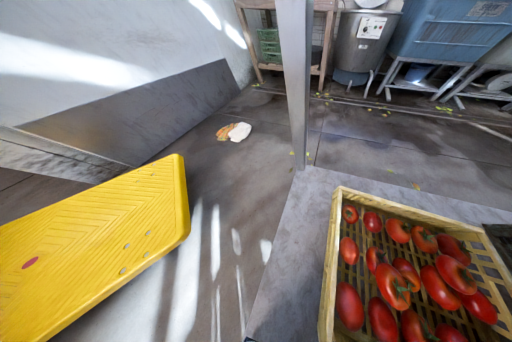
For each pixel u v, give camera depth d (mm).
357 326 220
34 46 403
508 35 898
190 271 429
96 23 497
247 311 374
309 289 292
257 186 648
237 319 364
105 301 380
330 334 194
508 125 1110
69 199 453
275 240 353
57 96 452
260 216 552
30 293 303
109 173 638
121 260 348
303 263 322
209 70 985
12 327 270
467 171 753
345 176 503
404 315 240
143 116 676
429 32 934
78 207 436
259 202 593
